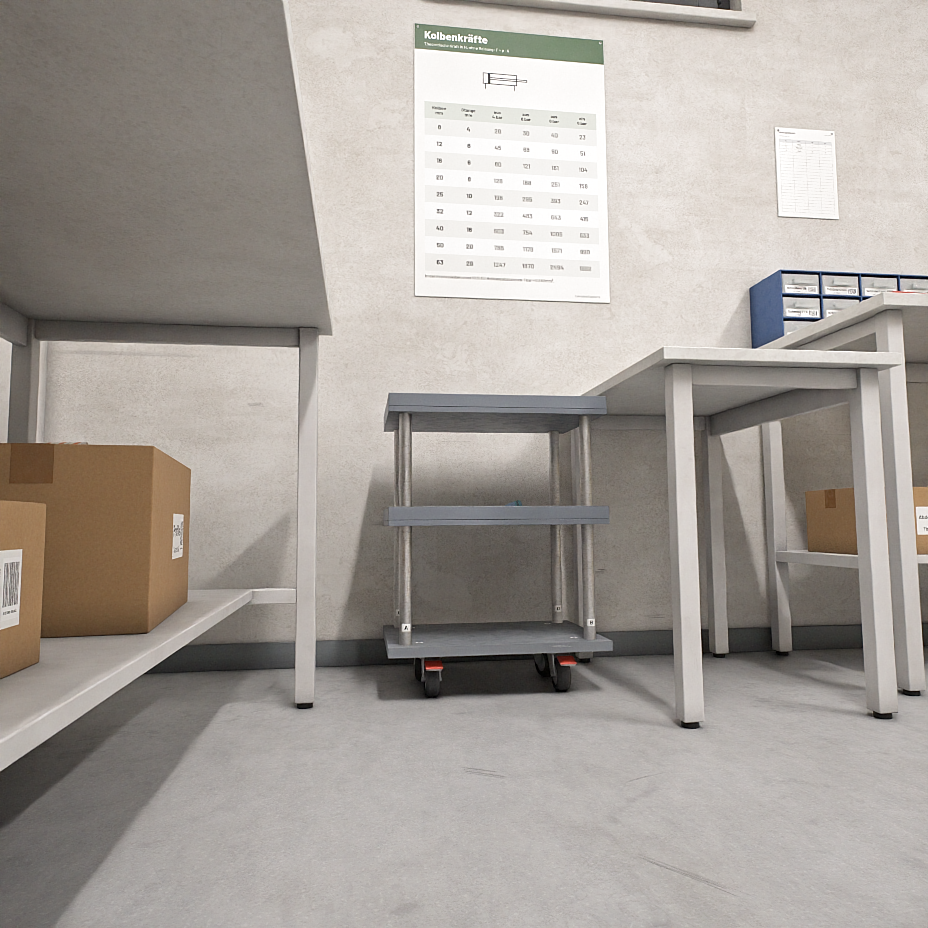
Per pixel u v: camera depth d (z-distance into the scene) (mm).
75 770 1162
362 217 2121
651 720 1422
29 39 654
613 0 2262
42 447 911
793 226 2322
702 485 2200
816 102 2374
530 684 1747
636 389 1697
